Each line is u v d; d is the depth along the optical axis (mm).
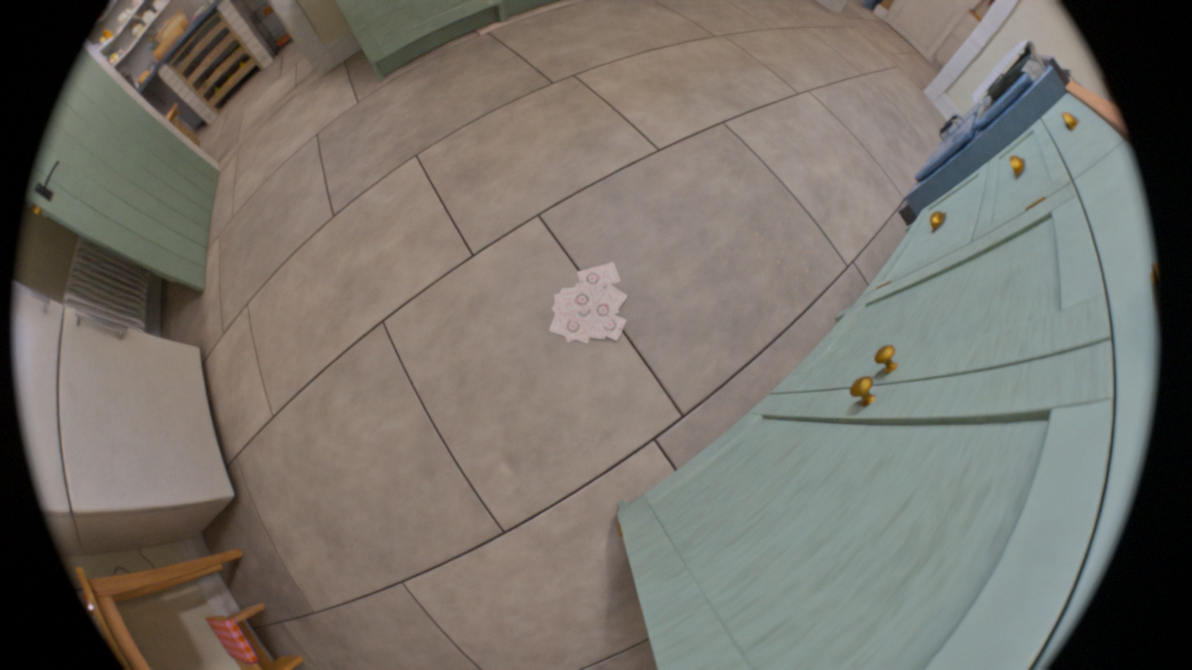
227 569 533
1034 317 107
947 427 161
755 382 711
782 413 465
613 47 971
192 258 722
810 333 734
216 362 723
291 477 652
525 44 983
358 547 618
